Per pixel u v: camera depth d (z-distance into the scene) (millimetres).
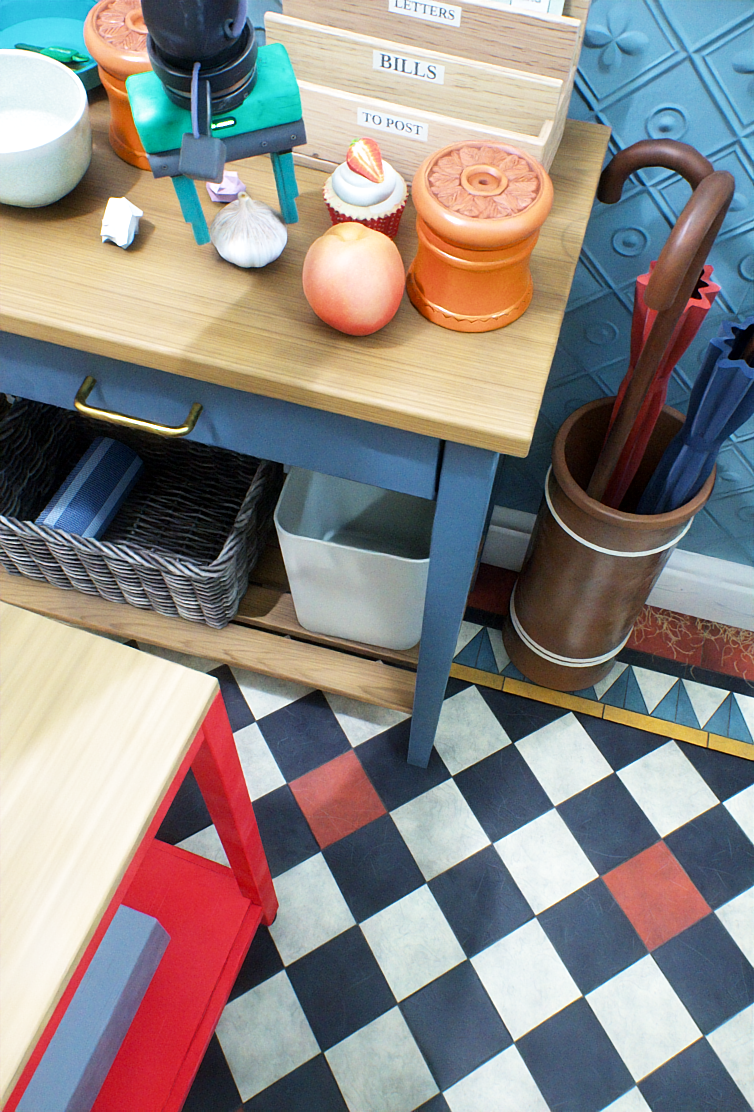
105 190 832
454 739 1419
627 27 853
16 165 749
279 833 1339
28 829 614
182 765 662
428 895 1302
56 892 594
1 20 914
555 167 869
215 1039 1207
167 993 1093
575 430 1167
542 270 799
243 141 677
